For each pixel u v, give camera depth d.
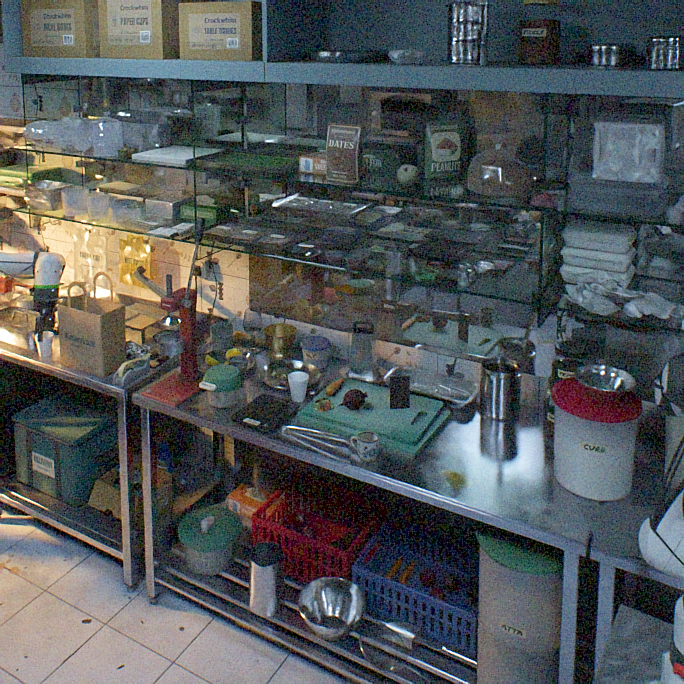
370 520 2.912
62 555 3.221
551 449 2.440
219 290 3.454
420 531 2.939
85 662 2.676
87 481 3.312
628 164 2.078
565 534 2.032
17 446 3.450
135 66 2.982
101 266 3.727
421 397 2.718
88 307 3.149
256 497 3.277
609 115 2.250
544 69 2.160
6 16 3.372
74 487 3.273
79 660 2.684
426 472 2.319
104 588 3.029
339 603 2.711
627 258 2.322
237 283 3.394
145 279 3.463
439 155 2.639
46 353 3.150
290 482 3.181
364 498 3.058
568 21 2.518
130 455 2.941
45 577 3.091
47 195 3.396
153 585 2.923
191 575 2.903
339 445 2.473
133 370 2.929
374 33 2.893
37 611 2.912
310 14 2.893
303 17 2.850
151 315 3.427
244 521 3.219
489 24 2.657
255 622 2.698
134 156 3.106
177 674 2.623
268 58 2.662
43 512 3.257
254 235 2.911
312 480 3.185
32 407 3.525
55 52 3.300
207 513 3.019
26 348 3.229
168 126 3.337
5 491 3.408
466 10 2.388
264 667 2.649
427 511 3.015
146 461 2.865
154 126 3.275
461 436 2.522
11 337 3.266
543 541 2.056
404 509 3.069
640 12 2.401
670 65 2.022
